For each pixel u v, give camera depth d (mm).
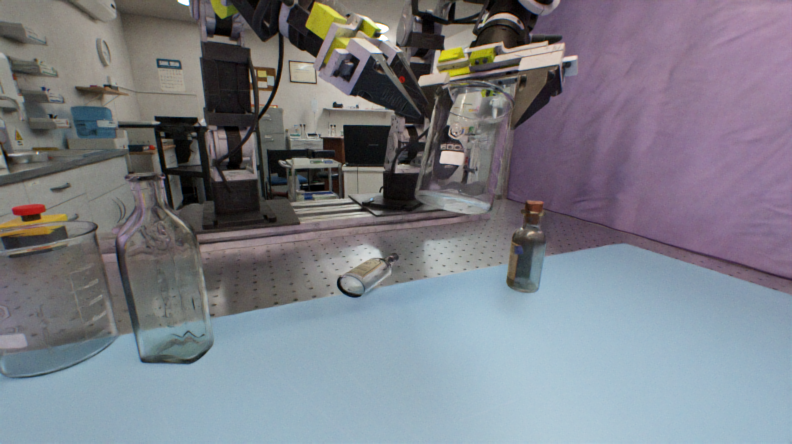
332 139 4710
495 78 405
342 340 360
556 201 923
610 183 785
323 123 5770
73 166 1571
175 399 281
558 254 623
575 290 480
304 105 5571
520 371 319
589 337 373
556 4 413
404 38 668
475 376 311
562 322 400
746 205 572
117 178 2143
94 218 1784
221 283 489
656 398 290
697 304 448
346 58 268
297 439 246
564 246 666
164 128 2849
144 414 266
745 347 361
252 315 404
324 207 784
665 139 671
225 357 331
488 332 378
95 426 256
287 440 246
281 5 318
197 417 264
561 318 409
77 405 274
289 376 307
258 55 5122
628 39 720
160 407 273
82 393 286
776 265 542
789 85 516
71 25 3056
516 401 284
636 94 712
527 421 265
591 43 796
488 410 274
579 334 378
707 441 252
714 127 599
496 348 351
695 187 632
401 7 3966
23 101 2133
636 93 712
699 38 607
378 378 307
